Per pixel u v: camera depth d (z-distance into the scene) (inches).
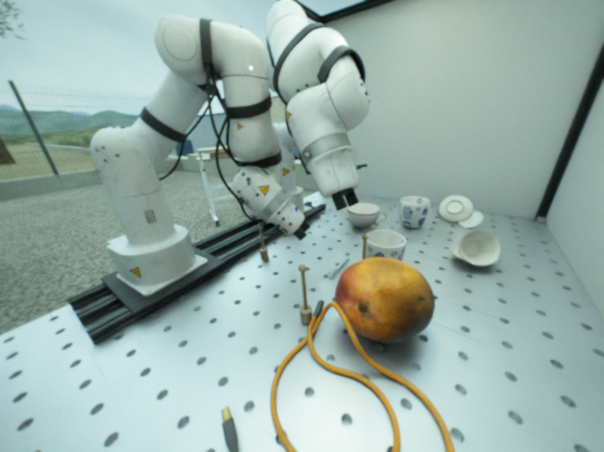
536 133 24.97
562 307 14.79
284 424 9.59
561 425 9.19
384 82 31.67
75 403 10.67
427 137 31.03
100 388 11.26
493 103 26.09
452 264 19.65
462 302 15.55
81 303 16.56
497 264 19.39
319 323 13.72
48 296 60.92
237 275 19.44
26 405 10.68
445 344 12.70
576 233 19.06
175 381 11.42
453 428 9.29
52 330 14.74
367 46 31.31
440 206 28.75
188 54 12.81
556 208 24.16
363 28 30.83
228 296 17.05
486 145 27.76
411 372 11.36
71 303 16.09
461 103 27.72
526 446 8.65
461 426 9.29
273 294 17.06
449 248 22.15
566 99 22.92
